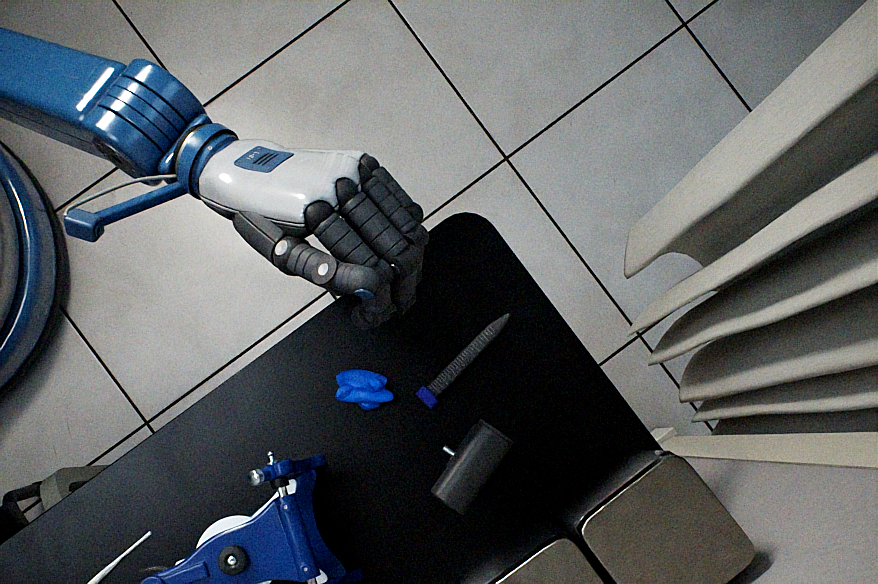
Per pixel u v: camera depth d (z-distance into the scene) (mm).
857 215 1057
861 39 710
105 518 956
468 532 954
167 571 821
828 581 686
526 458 958
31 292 1758
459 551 953
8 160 1783
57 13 1918
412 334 966
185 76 1912
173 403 1875
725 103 1910
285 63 1914
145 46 1915
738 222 1321
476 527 954
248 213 778
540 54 1916
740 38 1918
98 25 1917
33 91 901
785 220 908
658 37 1918
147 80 830
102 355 1880
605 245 1894
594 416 961
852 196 735
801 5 1921
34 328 1791
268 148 818
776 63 1915
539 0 1922
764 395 1248
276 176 776
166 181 854
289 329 1884
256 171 789
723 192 1022
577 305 1887
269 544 822
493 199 1899
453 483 777
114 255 1892
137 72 833
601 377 963
